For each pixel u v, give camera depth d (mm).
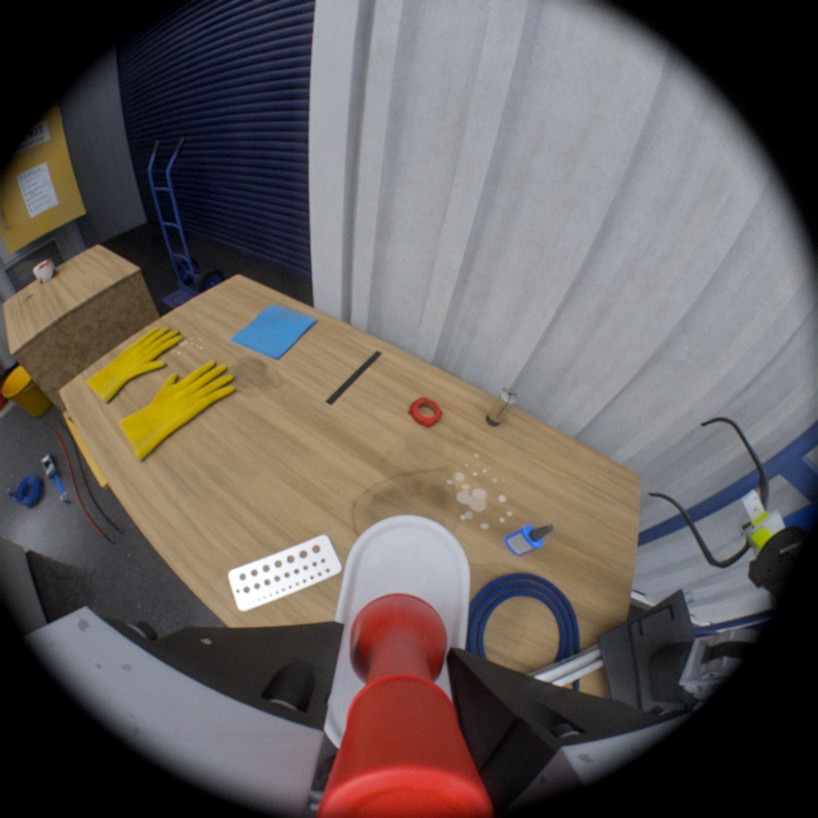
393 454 511
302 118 1491
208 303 735
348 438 521
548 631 333
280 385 580
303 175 1797
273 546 383
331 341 684
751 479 292
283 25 1039
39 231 1019
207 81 1498
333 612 336
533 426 589
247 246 2594
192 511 392
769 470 260
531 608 357
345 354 660
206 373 556
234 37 1161
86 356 802
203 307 722
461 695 59
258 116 1593
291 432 513
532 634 331
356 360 652
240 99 1537
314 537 402
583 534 439
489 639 327
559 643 320
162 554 339
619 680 247
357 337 704
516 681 54
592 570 396
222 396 531
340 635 70
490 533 434
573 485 504
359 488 462
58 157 880
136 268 865
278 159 1790
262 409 536
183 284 2111
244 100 1533
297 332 681
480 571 393
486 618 340
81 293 744
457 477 495
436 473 496
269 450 484
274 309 725
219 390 531
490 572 393
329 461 487
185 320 679
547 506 472
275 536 393
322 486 456
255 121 1638
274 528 401
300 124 1527
